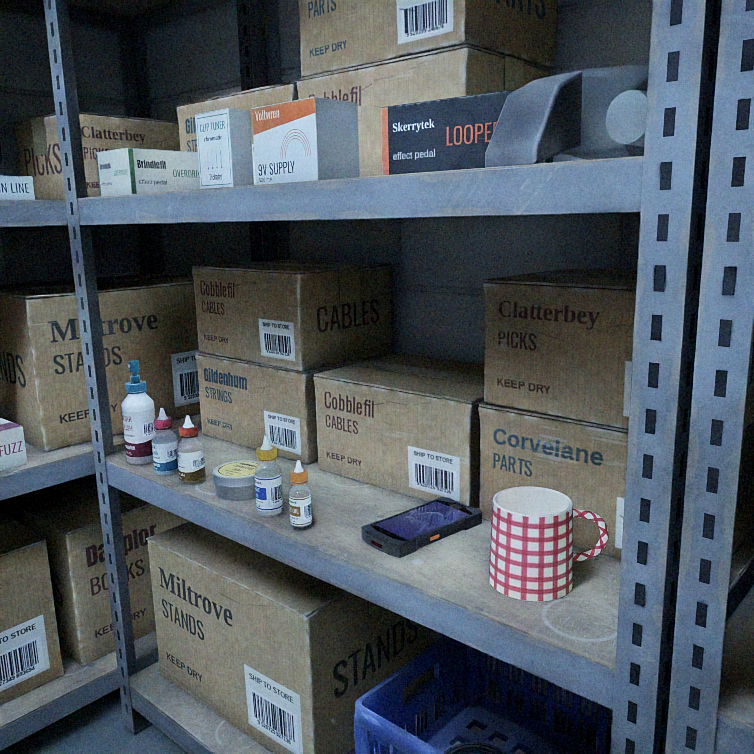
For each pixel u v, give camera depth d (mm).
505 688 1188
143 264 1788
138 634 1471
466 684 1222
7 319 1302
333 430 1123
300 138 810
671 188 531
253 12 1377
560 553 747
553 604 745
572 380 835
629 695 629
